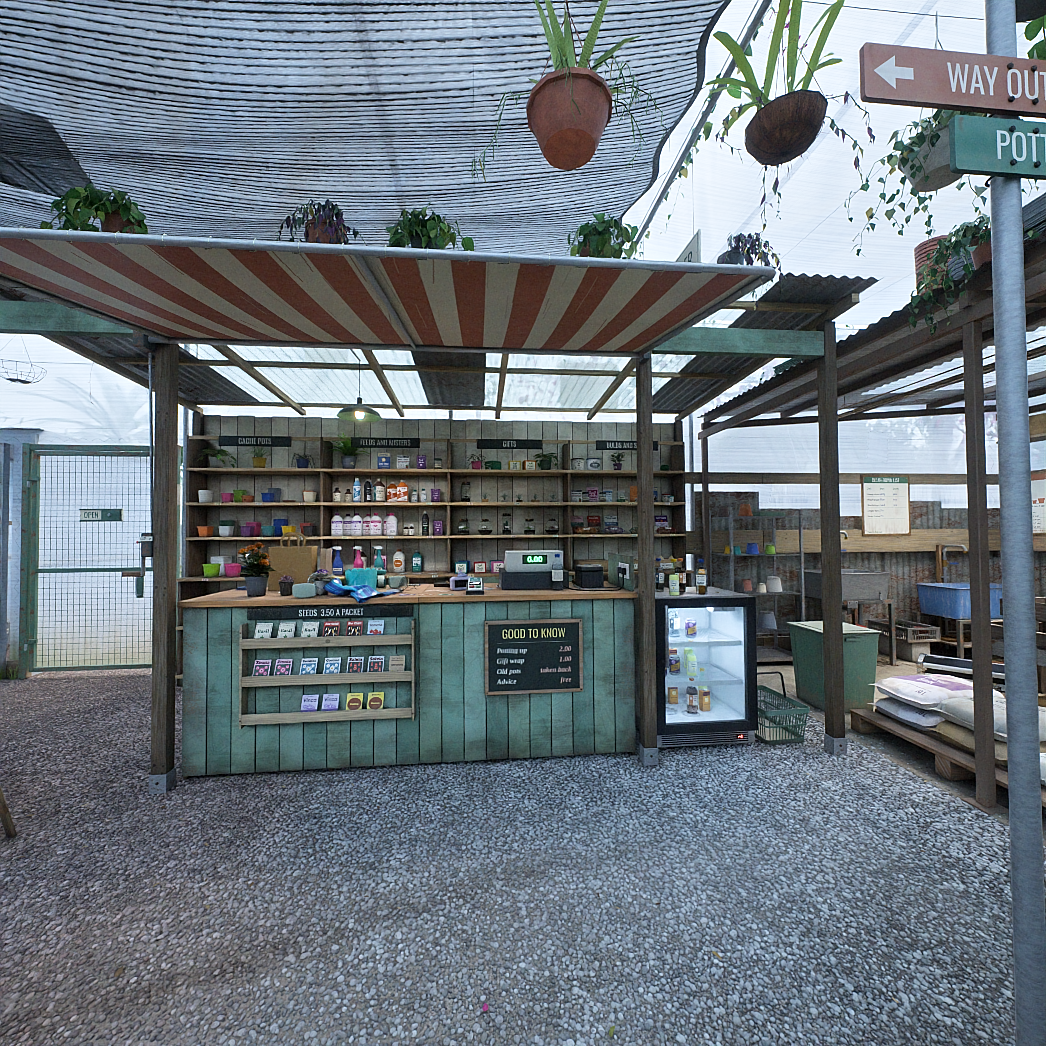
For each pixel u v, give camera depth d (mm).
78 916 1554
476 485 4561
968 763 2283
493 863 1793
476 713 2542
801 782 2350
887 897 1606
